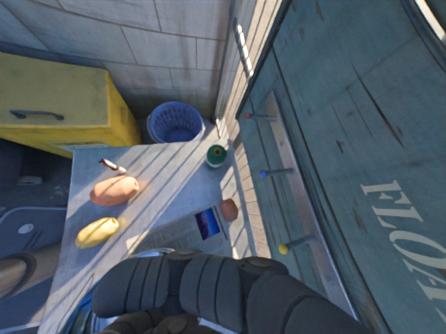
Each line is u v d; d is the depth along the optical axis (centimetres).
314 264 31.0
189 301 7.9
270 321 5.1
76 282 44.7
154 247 49.9
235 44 100.2
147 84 116.6
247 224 58.3
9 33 85.3
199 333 8.6
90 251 46.9
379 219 19.4
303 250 33.5
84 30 84.0
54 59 95.3
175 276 8.8
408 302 19.0
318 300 5.1
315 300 5.1
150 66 103.9
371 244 20.7
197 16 83.7
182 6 79.5
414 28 16.0
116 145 108.5
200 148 64.0
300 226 33.2
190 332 8.7
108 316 8.1
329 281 26.8
